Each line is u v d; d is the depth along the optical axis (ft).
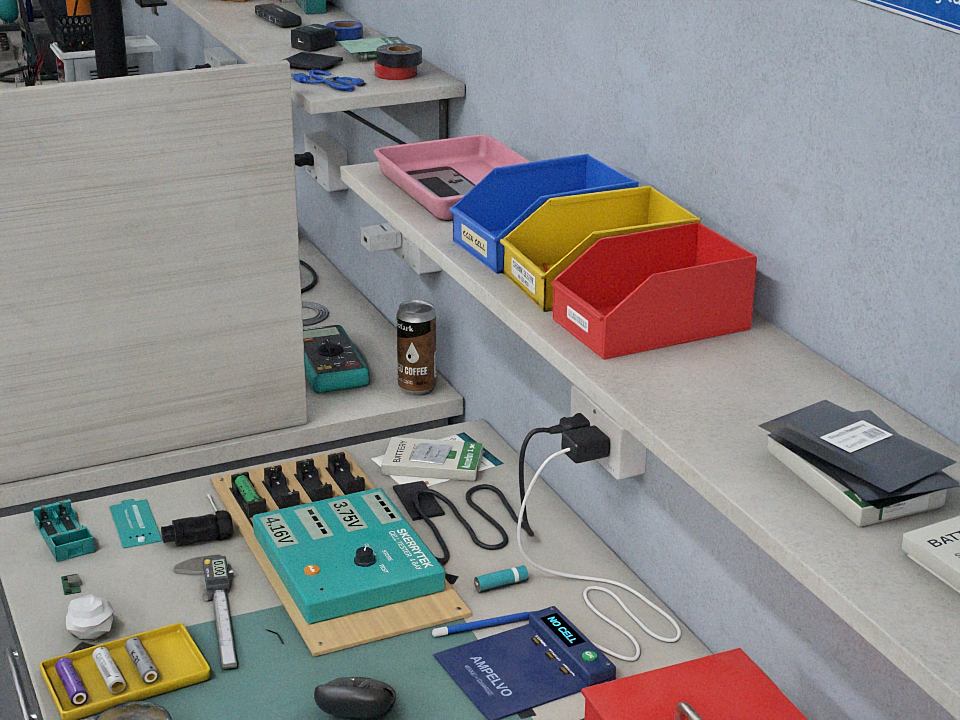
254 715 5.190
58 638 5.581
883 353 4.330
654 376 4.436
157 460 6.804
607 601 5.814
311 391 7.410
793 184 4.586
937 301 4.077
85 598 5.558
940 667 3.192
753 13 4.621
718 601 5.449
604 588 5.870
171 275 6.523
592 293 4.819
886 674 4.588
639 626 5.669
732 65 4.774
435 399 7.339
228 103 6.325
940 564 3.461
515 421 6.859
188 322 6.643
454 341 7.376
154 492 6.532
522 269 4.968
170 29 11.713
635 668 5.438
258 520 6.106
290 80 6.399
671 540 5.695
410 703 5.253
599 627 5.662
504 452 6.868
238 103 6.343
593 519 6.287
